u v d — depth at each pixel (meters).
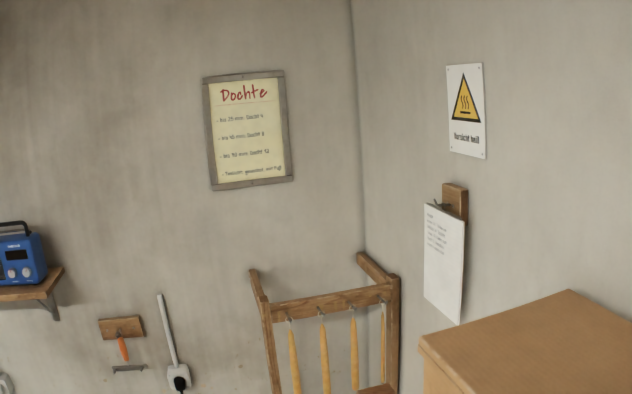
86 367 1.262
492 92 0.679
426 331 1.032
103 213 1.191
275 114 1.256
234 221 1.294
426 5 0.831
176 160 1.217
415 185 1.014
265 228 1.321
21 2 0.993
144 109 1.165
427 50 0.864
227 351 1.372
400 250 1.142
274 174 1.291
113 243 1.215
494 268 0.735
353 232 1.394
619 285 0.448
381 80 1.118
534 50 0.558
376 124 1.195
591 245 0.499
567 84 0.507
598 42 0.434
